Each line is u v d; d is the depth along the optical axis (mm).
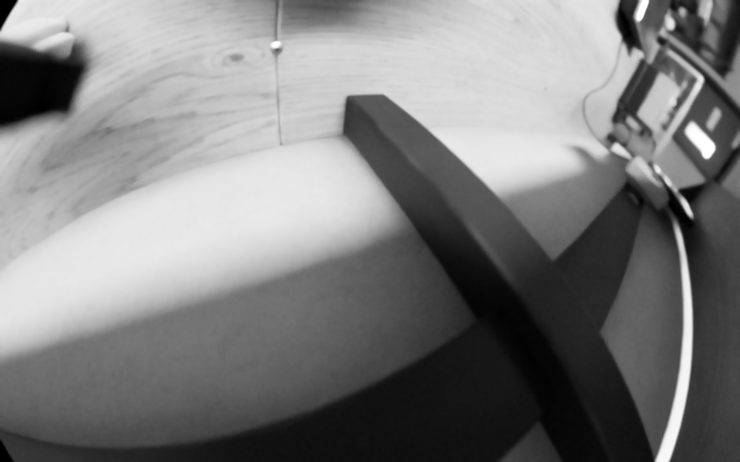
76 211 100
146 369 82
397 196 165
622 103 469
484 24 172
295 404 97
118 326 88
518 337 96
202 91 124
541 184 272
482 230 112
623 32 217
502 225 118
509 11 163
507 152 305
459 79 225
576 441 64
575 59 257
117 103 83
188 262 130
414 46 174
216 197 167
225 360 102
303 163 208
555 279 102
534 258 108
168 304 110
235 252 143
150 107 105
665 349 138
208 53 105
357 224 175
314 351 117
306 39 134
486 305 114
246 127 167
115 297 97
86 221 118
